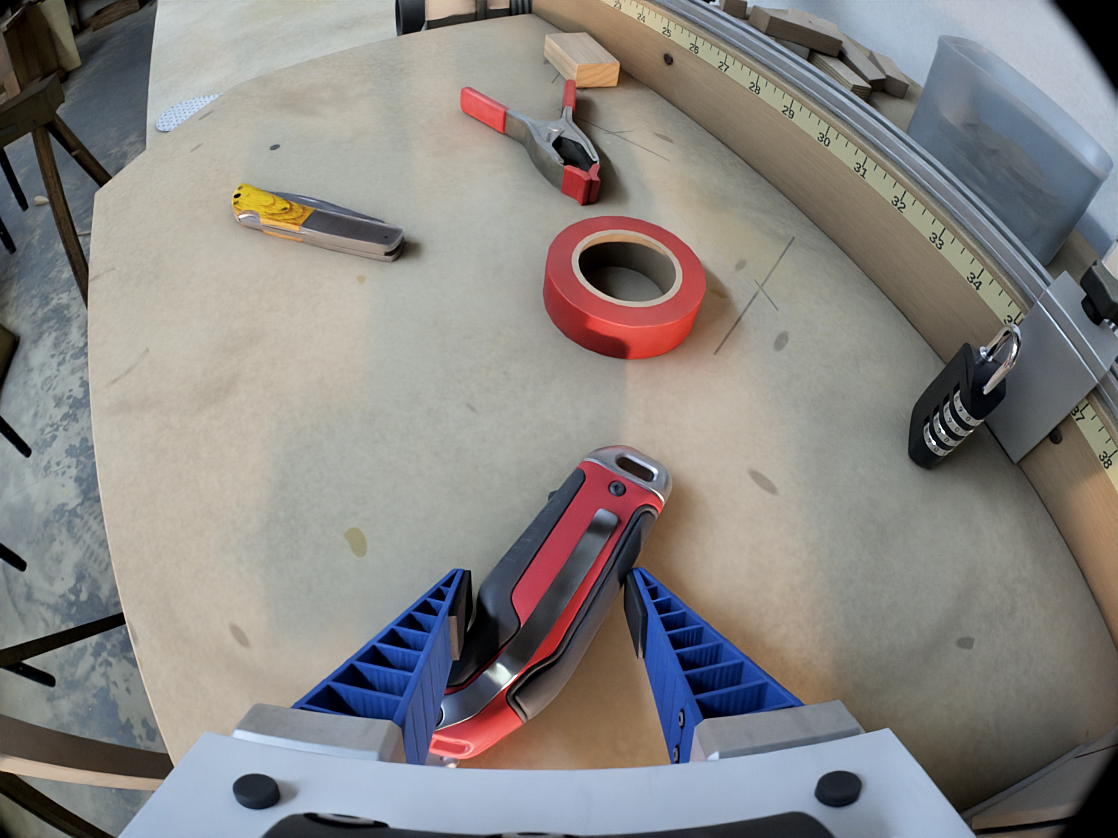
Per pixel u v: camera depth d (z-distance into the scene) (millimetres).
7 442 1127
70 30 2107
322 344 228
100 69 2348
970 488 211
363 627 174
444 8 410
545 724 163
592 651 175
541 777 67
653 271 251
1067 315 164
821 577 190
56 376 1242
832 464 213
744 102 290
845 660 174
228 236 260
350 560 185
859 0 488
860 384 234
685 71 317
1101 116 292
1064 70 305
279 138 306
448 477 203
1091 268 154
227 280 245
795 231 284
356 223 251
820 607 184
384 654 121
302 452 204
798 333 246
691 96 324
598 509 178
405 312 238
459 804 62
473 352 230
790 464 212
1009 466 218
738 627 180
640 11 318
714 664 121
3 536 999
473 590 183
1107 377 162
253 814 55
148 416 207
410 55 367
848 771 59
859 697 167
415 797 63
